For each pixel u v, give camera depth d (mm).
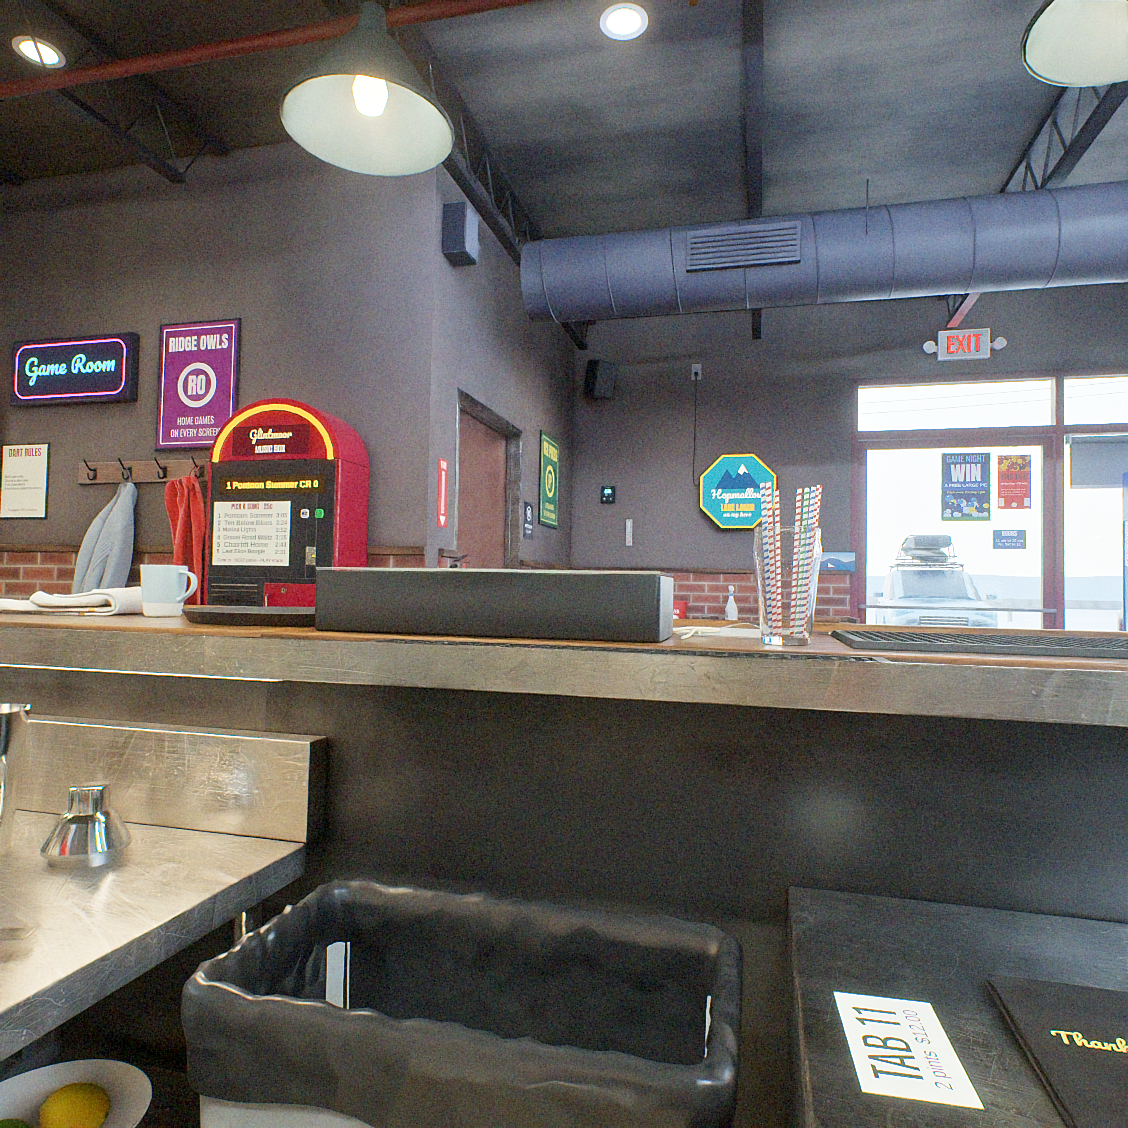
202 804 1025
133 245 3653
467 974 891
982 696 720
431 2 2183
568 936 854
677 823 910
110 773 1065
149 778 1048
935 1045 566
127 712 1116
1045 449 4931
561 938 854
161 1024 1080
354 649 887
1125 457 4808
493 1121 605
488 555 4164
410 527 3231
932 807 842
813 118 3213
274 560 3083
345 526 3070
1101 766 802
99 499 3646
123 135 2941
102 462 3626
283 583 3069
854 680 749
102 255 3697
